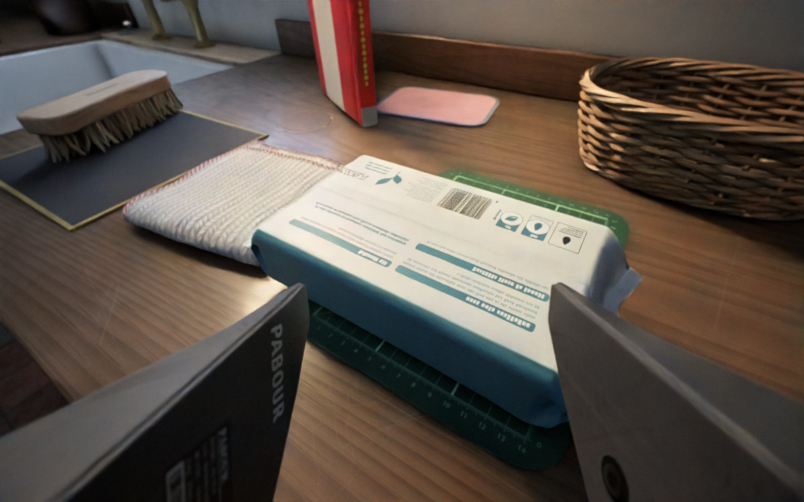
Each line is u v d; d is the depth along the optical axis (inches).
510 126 17.65
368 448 6.65
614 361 2.51
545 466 6.26
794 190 10.39
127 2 38.48
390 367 7.76
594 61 18.36
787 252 10.45
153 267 10.46
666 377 2.04
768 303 9.05
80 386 7.69
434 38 22.19
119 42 36.21
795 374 7.60
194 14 30.41
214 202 11.44
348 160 15.26
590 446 2.88
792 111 13.16
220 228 10.45
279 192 12.01
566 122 17.90
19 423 43.35
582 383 2.98
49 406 44.88
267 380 2.96
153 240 11.40
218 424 2.32
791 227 11.32
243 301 9.41
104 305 9.39
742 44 15.65
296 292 3.57
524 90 21.04
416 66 23.90
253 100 21.18
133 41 34.70
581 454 3.03
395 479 6.26
